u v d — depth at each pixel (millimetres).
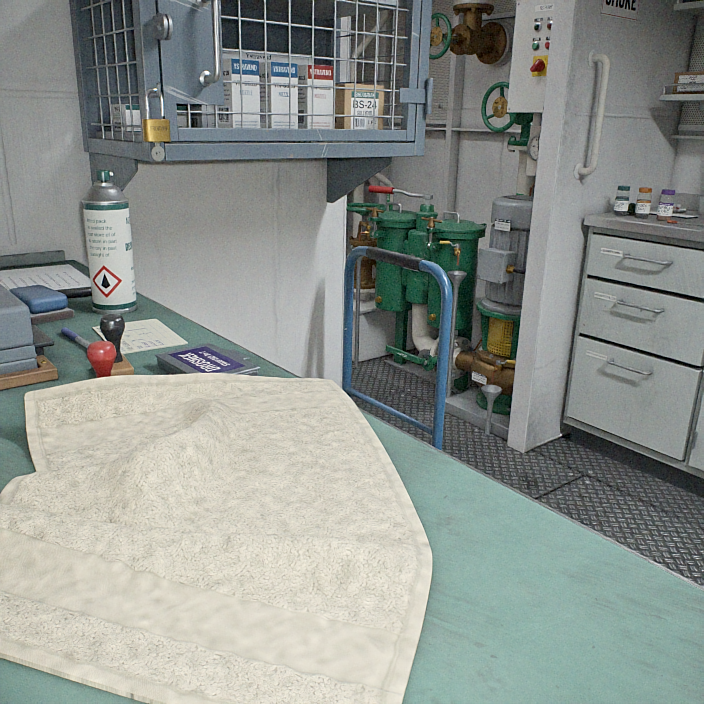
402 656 373
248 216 1621
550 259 2399
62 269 1280
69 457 581
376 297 3334
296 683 354
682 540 2097
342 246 1818
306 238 1740
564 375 2658
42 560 439
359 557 432
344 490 539
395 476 562
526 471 2494
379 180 3746
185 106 1343
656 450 2380
